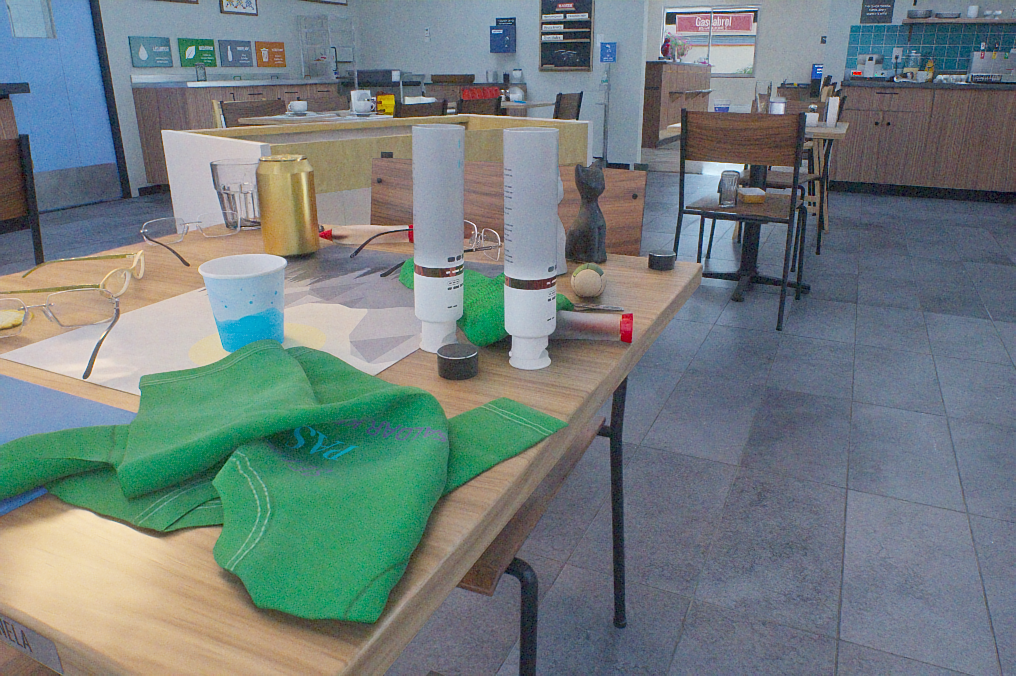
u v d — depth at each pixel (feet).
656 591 4.579
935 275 11.782
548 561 4.868
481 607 4.445
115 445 1.308
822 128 9.590
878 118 19.019
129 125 19.056
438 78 24.868
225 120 12.314
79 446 1.298
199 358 1.797
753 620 4.324
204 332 1.979
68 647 0.897
